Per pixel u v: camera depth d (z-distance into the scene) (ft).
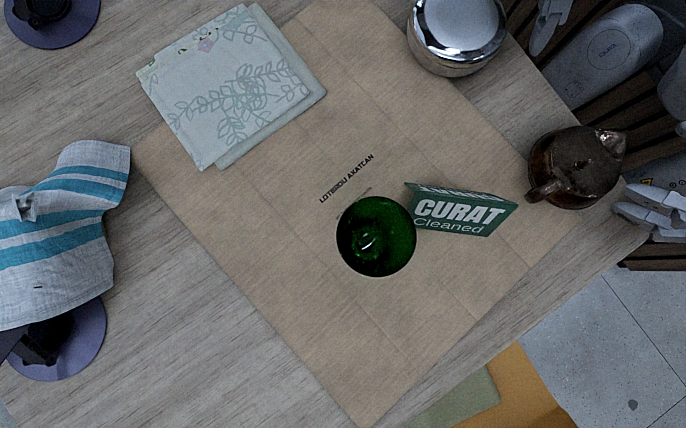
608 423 3.659
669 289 3.842
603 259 1.385
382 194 1.374
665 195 1.114
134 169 1.369
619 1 2.336
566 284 1.369
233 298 1.324
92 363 1.282
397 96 1.423
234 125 1.358
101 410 1.264
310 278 1.328
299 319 1.309
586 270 1.378
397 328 1.316
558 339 3.743
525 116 1.445
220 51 1.402
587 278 1.374
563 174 1.212
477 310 1.333
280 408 1.283
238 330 1.311
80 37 1.417
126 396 1.272
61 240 1.127
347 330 1.310
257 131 1.365
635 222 1.314
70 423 1.256
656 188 1.132
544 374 3.696
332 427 1.281
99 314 1.295
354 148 1.392
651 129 2.643
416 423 2.161
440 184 1.386
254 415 1.278
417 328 1.318
